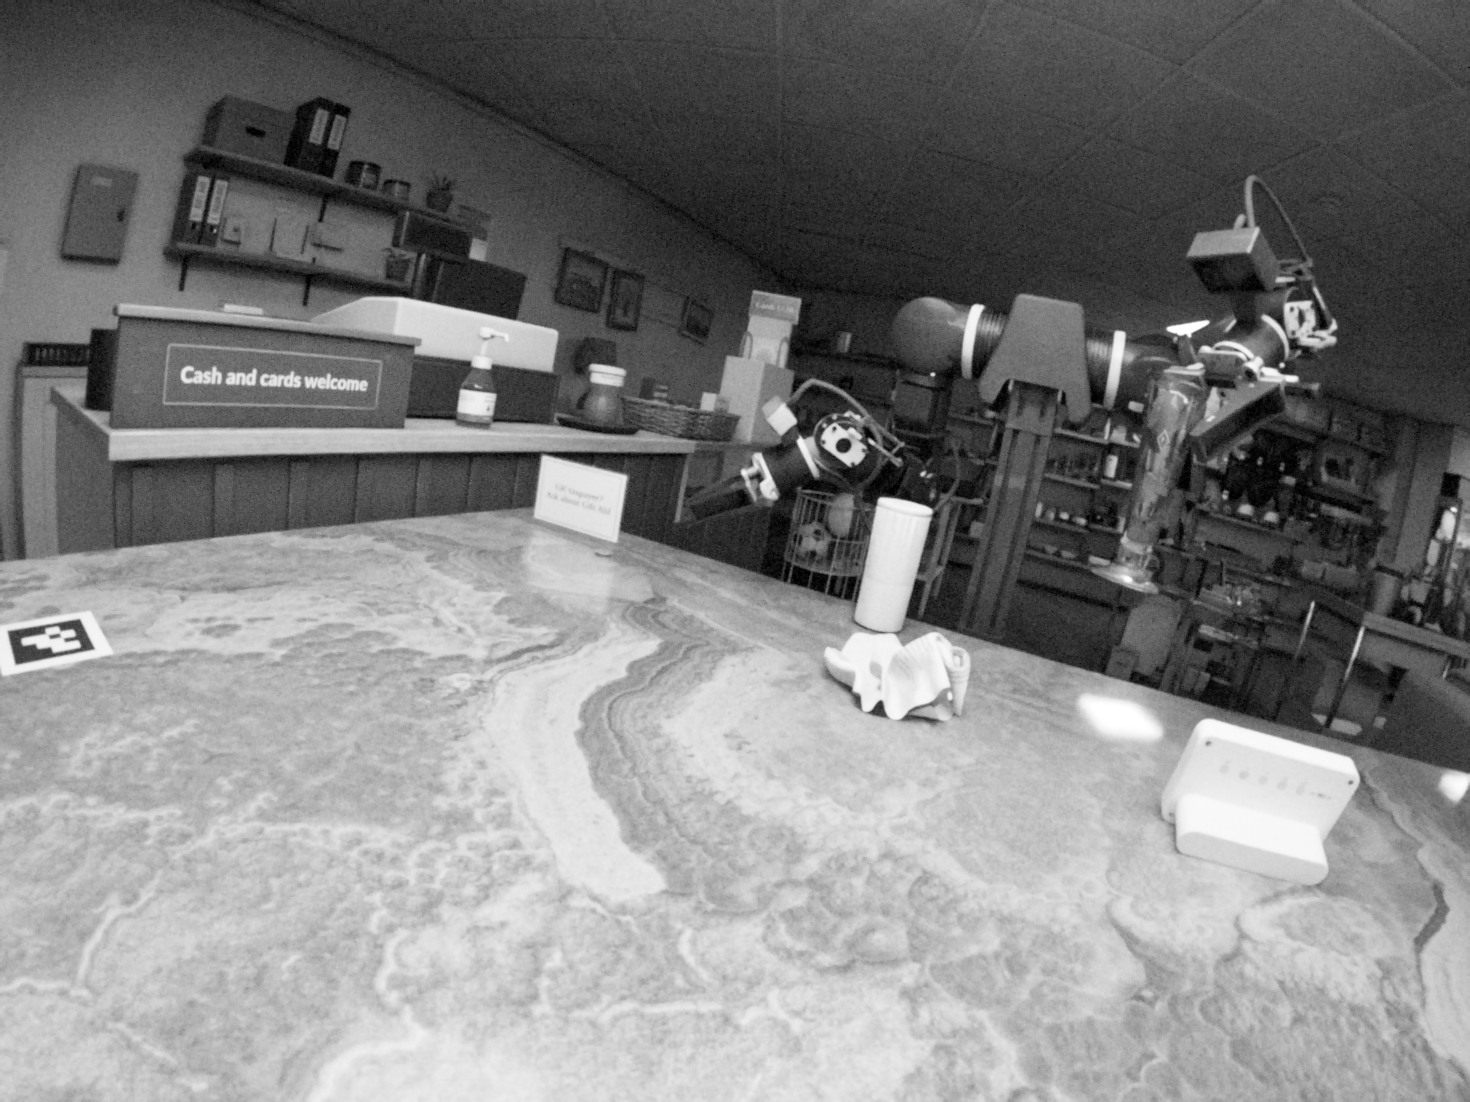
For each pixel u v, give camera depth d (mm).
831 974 231
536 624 555
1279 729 556
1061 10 1289
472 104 2601
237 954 165
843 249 4575
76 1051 94
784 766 400
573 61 2185
